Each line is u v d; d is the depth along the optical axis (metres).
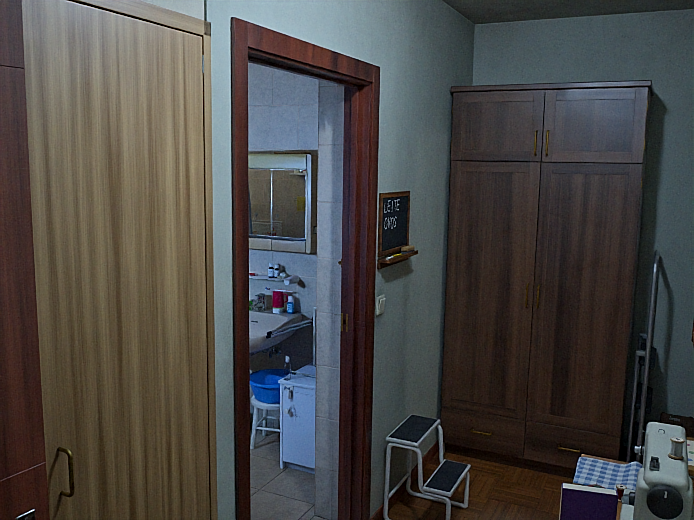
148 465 1.649
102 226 1.453
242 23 1.856
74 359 1.411
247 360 2.016
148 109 1.552
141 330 1.590
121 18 1.453
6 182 1.108
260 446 3.996
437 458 3.870
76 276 1.399
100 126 1.425
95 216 1.433
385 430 3.162
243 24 1.860
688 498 1.393
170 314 1.680
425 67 3.263
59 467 1.397
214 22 1.766
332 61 2.355
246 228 1.955
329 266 3.010
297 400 3.604
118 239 1.499
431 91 3.370
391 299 3.096
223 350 1.923
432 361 3.745
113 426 1.530
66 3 1.319
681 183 3.597
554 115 3.381
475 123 3.568
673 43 3.528
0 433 1.138
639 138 3.220
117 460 1.550
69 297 1.387
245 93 1.896
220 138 1.831
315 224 3.828
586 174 3.352
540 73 3.849
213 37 1.768
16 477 1.172
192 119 1.697
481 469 3.737
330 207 2.969
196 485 1.834
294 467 3.707
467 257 3.682
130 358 1.564
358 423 2.911
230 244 1.913
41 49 1.276
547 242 3.478
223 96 1.828
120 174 1.489
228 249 1.906
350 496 2.967
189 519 1.817
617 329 3.380
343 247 2.834
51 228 1.332
